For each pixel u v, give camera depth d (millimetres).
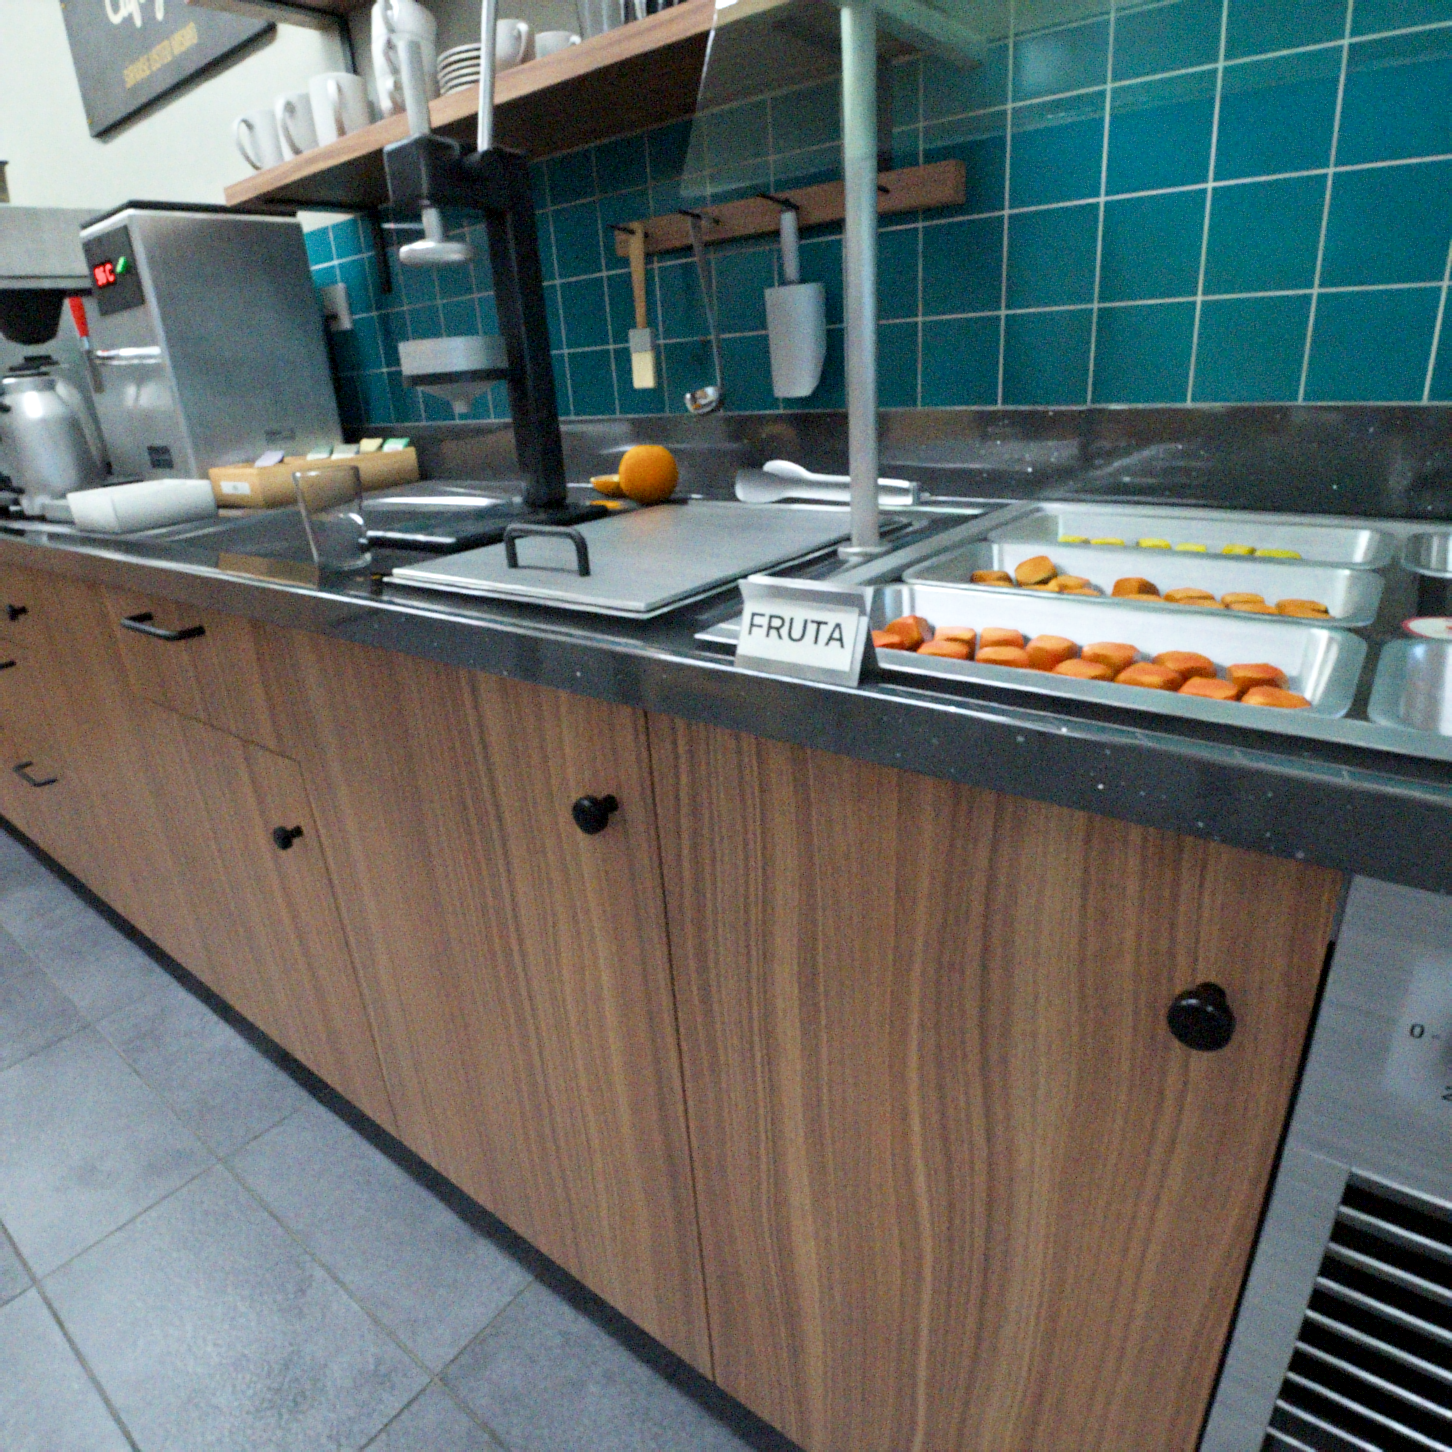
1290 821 360
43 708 1693
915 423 1064
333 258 1671
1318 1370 783
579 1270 1025
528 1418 990
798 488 1081
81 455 1637
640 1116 824
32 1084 1536
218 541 1135
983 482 1037
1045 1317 592
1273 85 770
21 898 2144
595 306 1326
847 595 472
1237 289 840
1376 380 797
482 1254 1190
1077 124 874
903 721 460
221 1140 1399
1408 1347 711
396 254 1558
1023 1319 606
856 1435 785
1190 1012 425
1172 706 419
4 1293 1158
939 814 513
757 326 1172
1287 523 823
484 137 871
